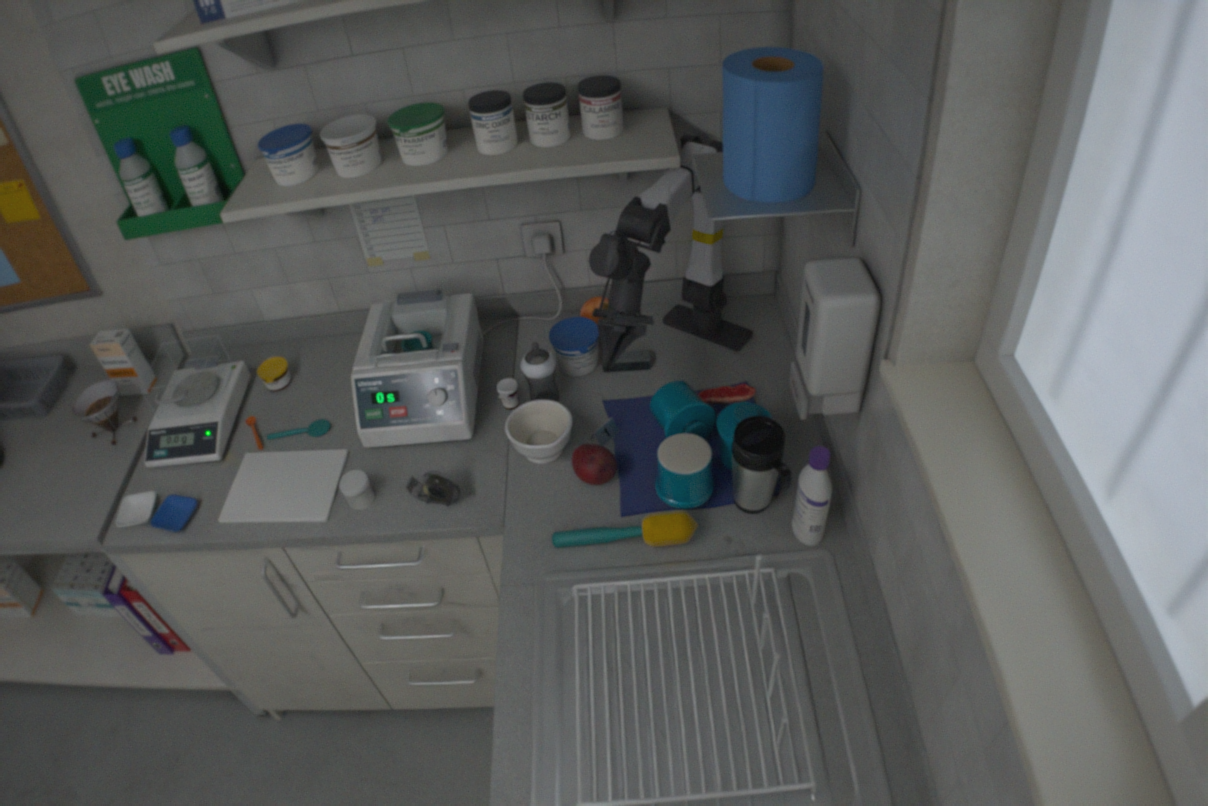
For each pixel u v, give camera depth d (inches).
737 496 53.31
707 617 48.77
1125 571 28.76
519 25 53.88
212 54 53.46
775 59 42.77
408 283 69.51
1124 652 27.66
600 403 63.15
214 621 65.72
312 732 81.54
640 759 41.20
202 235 64.60
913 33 32.37
